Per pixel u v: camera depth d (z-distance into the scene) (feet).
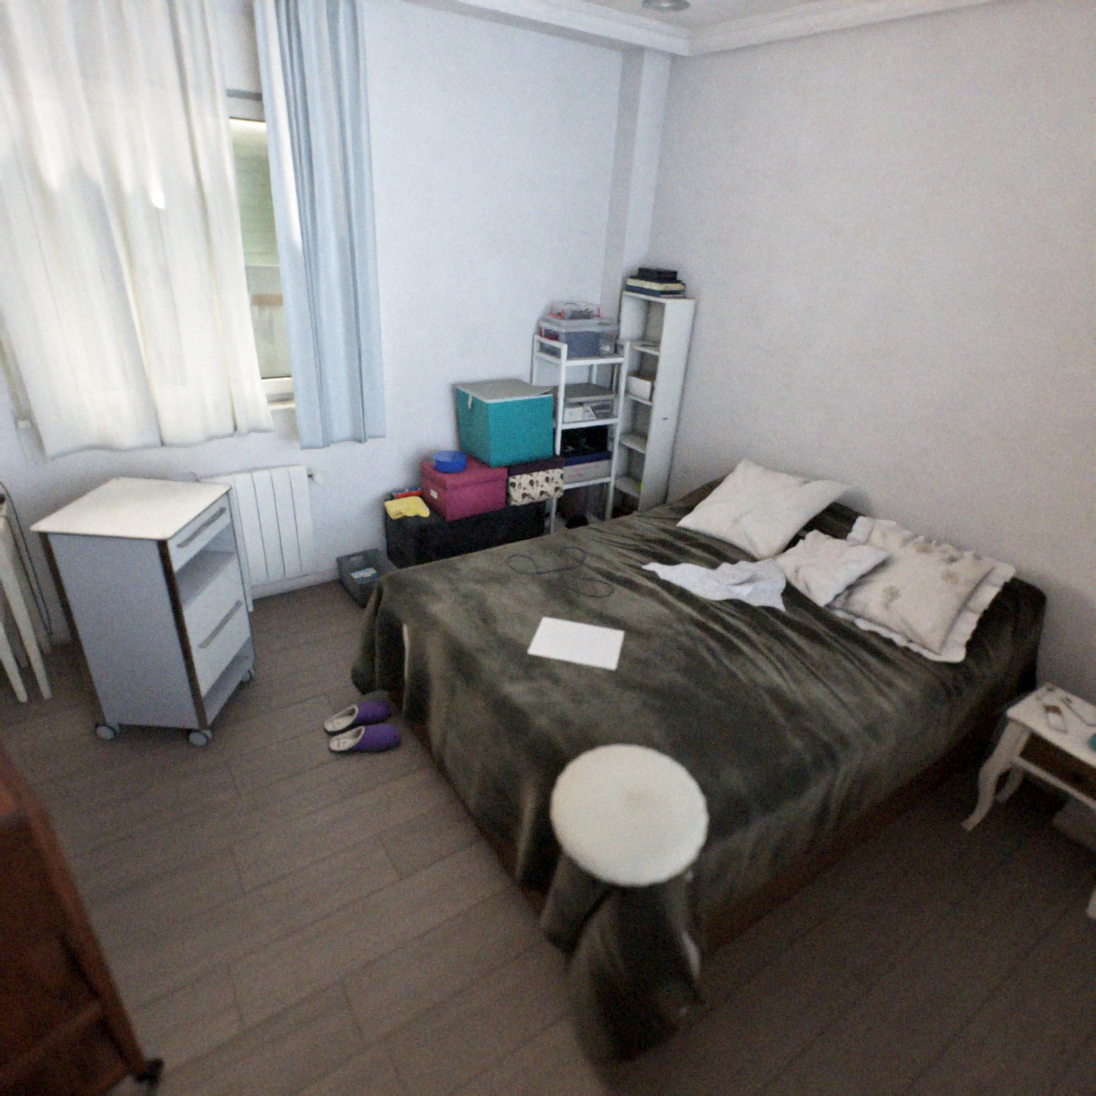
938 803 7.985
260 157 9.152
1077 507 7.383
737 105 9.852
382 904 6.426
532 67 10.062
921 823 7.698
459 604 7.643
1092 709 7.036
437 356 11.128
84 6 6.988
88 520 6.997
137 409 8.569
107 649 7.462
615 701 6.284
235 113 8.521
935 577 7.630
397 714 8.808
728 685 6.609
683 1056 5.413
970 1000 5.946
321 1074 5.155
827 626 7.672
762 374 10.472
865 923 6.546
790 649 7.217
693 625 7.531
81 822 7.044
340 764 7.975
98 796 7.354
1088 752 6.477
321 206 8.606
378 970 5.874
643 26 9.448
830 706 6.407
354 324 9.321
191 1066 5.151
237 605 8.421
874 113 8.289
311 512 11.026
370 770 7.919
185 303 8.448
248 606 9.151
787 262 9.707
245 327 8.969
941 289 8.071
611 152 11.359
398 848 6.990
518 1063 5.300
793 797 5.533
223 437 9.374
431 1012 5.596
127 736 8.174
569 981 5.420
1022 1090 5.340
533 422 11.020
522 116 10.279
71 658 9.437
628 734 5.899
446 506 10.567
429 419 11.525
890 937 6.432
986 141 7.378
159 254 7.994
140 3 7.137
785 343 10.014
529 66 10.032
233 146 8.940
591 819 4.739
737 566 8.802
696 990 4.803
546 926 5.595
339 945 6.050
